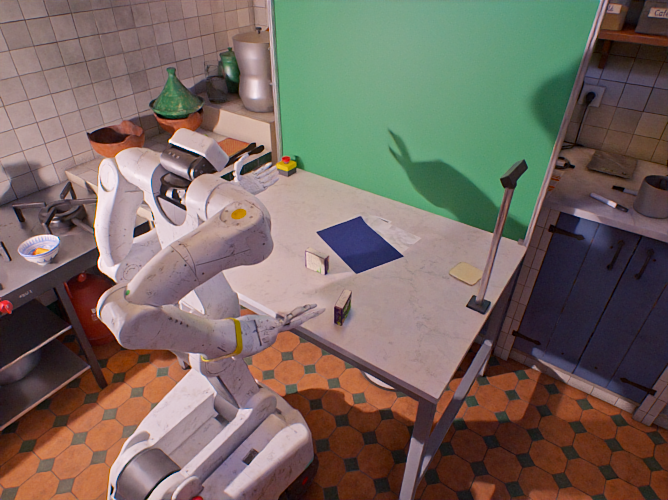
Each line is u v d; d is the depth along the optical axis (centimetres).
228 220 87.0
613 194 174.8
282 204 196.1
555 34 135.2
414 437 133.9
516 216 170.3
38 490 171.3
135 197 116.4
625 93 192.2
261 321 114.4
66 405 201.0
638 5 176.2
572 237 174.6
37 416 196.5
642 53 182.5
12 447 185.0
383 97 178.1
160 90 248.1
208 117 257.1
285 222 184.6
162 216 106.3
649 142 195.7
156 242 129.8
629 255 165.6
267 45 222.1
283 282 154.4
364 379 213.7
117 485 132.9
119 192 112.6
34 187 211.8
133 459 134.1
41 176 212.6
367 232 179.0
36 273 164.8
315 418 196.9
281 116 213.6
